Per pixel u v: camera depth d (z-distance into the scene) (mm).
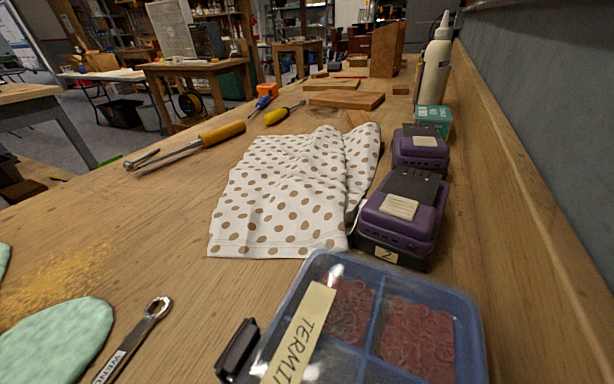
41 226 320
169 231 298
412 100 680
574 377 103
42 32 6004
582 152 163
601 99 156
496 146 268
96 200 365
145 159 476
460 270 229
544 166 206
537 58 268
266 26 8201
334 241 242
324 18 7038
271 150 472
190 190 373
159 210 335
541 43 266
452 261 238
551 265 133
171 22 2451
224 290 226
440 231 272
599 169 145
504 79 372
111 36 5159
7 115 1233
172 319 205
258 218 302
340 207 268
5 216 344
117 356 179
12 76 10313
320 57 4066
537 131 231
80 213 339
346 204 293
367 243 240
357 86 880
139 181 405
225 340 189
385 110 648
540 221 156
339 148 451
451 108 630
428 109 480
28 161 2209
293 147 478
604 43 165
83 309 210
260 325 197
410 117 591
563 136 188
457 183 347
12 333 194
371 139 430
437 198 253
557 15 243
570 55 203
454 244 255
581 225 149
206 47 2566
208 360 178
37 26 5910
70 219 329
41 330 196
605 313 107
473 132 397
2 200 1354
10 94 1209
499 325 175
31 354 182
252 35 4217
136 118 3486
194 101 2821
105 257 268
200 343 188
